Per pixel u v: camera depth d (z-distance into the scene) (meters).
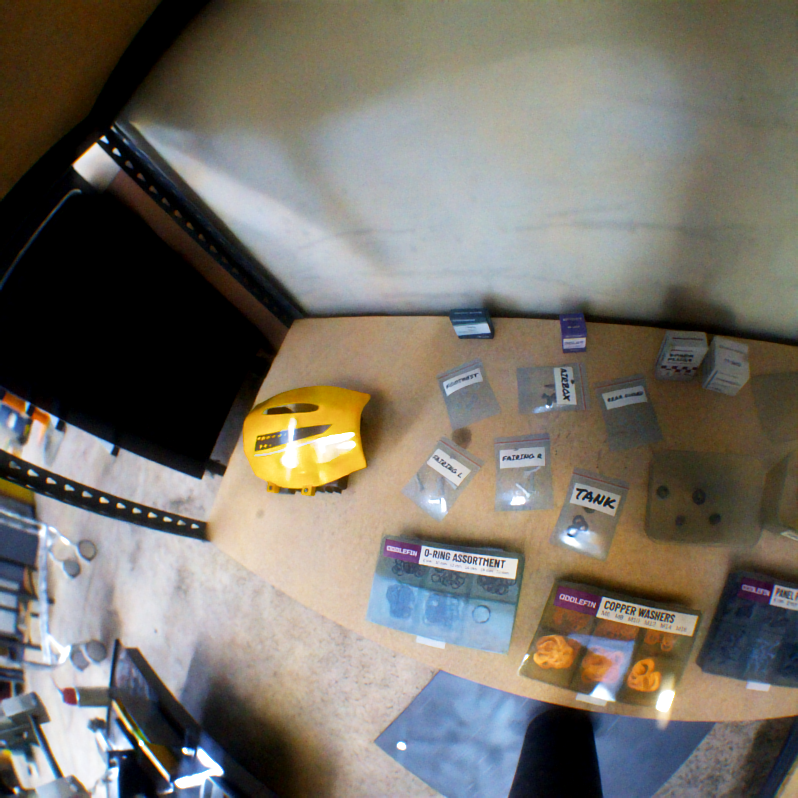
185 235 0.625
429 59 0.254
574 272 0.484
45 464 2.231
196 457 0.813
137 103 0.319
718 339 0.378
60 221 0.414
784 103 0.121
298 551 0.559
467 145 0.349
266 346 1.078
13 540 1.427
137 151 0.400
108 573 1.053
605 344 0.514
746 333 0.419
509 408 0.534
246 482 0.681
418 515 0.512
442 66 0.259
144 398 0.670
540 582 0.400
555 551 0.412
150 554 0.983
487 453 0.515
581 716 0.375
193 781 0.333
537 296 0.565
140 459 1.274
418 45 0.240
